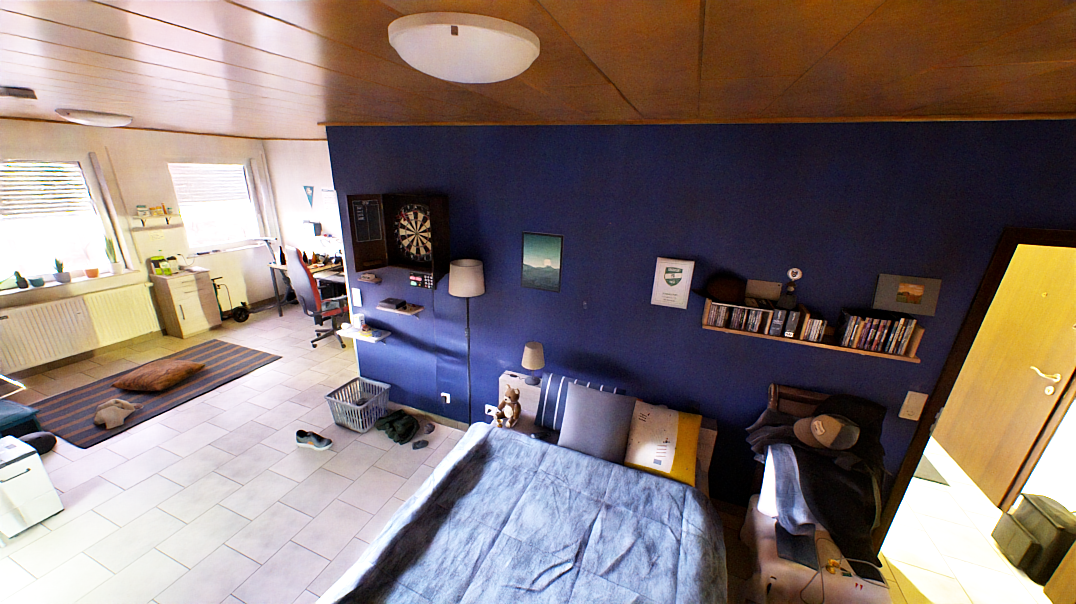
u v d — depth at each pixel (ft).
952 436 10.934
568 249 8.427
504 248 9.004
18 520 7.760
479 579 5.403
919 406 6.836
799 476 6.474
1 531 7.769
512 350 9.769
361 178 9.952
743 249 7.160
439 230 8.791
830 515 6.400
